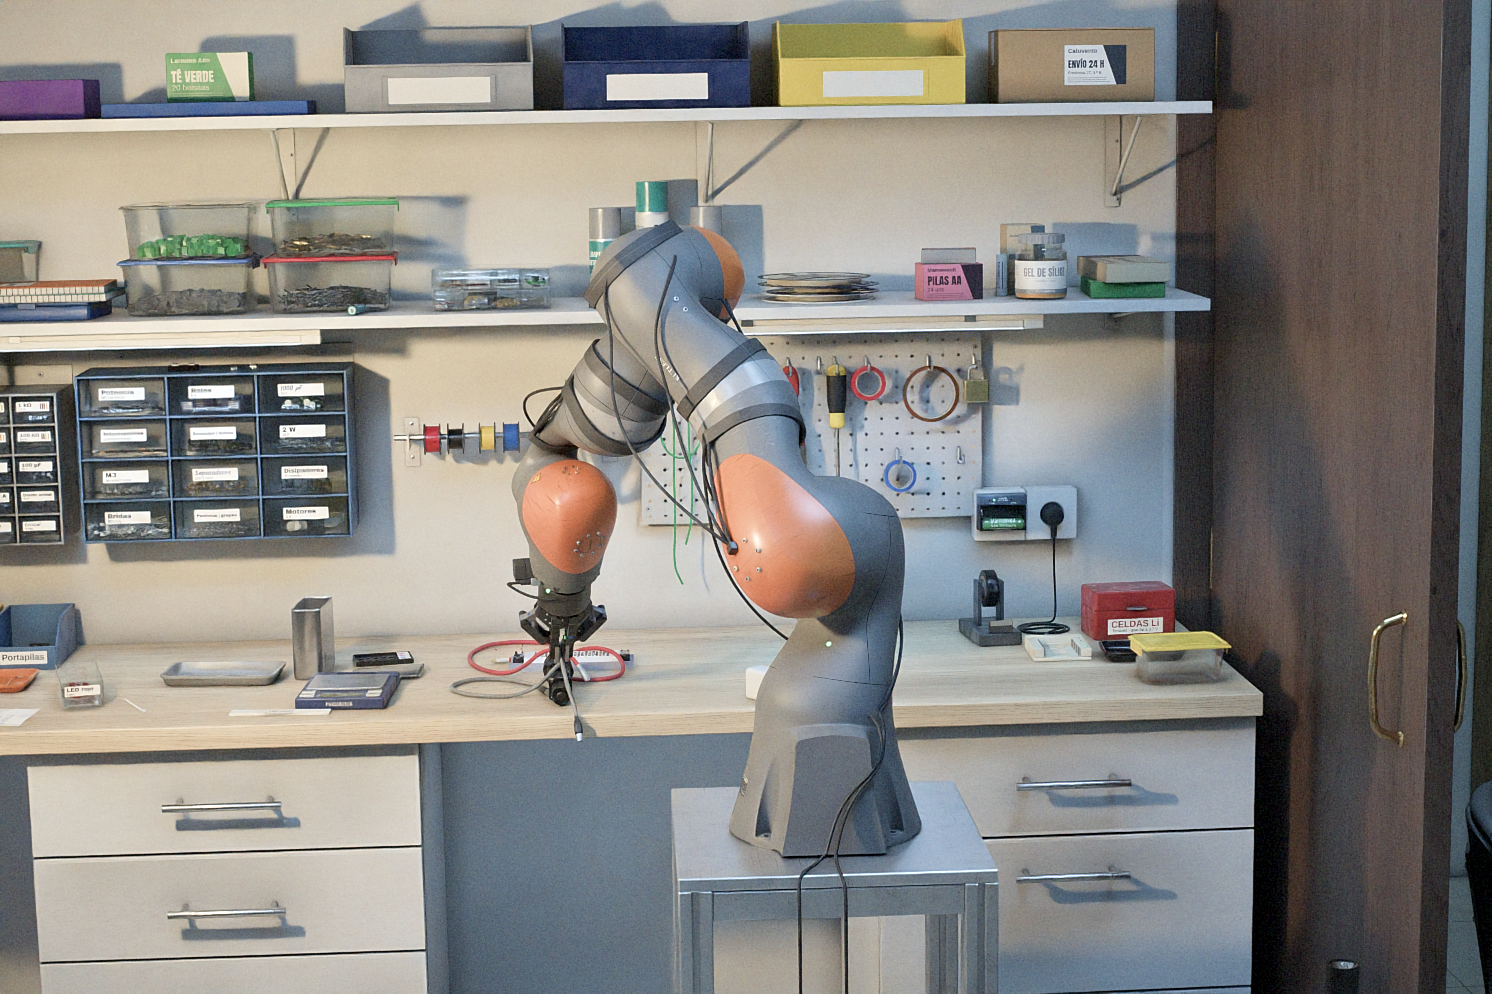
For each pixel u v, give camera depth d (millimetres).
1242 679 3841
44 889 3699
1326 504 3619
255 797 3701
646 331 3251
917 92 3910
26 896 4277
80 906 3707
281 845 3714
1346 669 3543
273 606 4234
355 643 4196
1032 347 4258
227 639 4236
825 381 4220
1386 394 3338
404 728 3668
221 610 4229
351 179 4139
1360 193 3424
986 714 3725
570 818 4322
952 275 3998
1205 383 4279
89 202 4116
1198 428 4290
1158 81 4207
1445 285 3134
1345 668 3548
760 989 4390
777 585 3104
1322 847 3678
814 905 3068
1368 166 3386
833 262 4214
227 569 4219
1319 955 3705
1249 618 4051
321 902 3731
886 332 4224
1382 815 3397
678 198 4181
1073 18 4182
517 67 3870
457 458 4219
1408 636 3273
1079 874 3762
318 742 3663
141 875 3706
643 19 4134
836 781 3116
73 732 3636
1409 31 3205
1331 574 3603
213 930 3726
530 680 3909
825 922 4380
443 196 4154
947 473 4257
